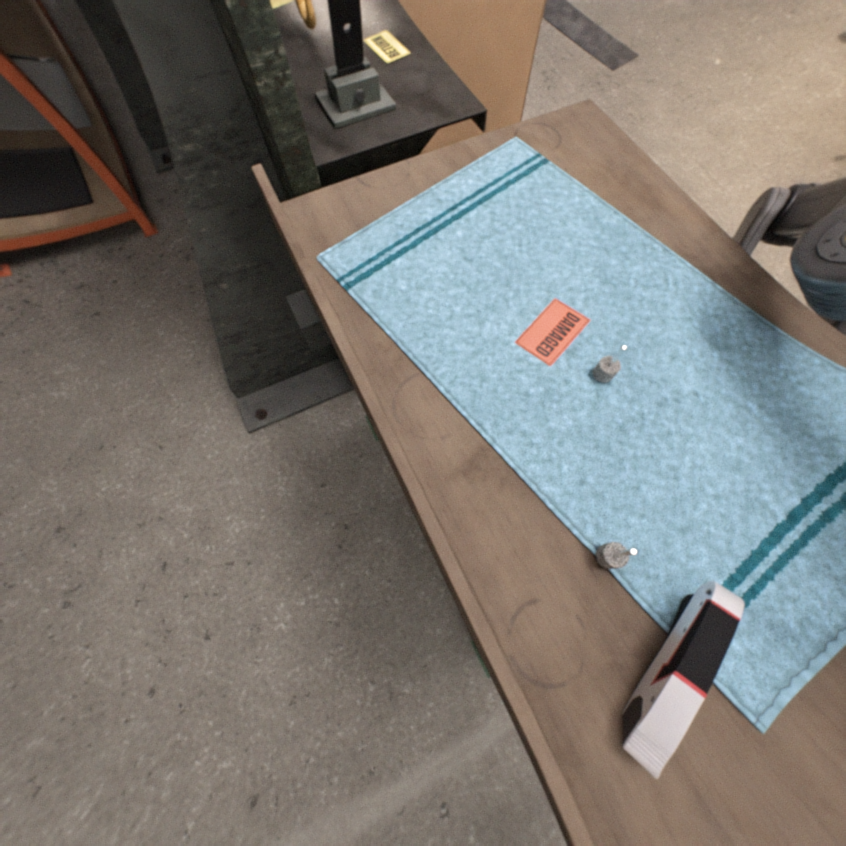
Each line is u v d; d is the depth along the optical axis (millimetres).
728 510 478
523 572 460
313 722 1157
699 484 490
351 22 700
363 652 1221
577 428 518
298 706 1171
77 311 1689
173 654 1224
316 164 763
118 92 2184
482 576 459
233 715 1166
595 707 412
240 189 880
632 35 2318
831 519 475
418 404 538
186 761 1137
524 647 433
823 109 2030
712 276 608
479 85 1718
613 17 2376
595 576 458
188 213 874
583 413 526
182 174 805
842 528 471
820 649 430
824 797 401
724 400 530
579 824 330
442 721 1154
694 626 389
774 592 446
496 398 535
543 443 512
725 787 396
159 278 1746
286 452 1453
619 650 430
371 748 1133
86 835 1116
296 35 913
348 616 1257
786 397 530
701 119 2069
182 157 781
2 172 1753
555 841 1074
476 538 474
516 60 1689
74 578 1308
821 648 431
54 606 1281
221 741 1146
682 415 523
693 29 2296
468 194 670
